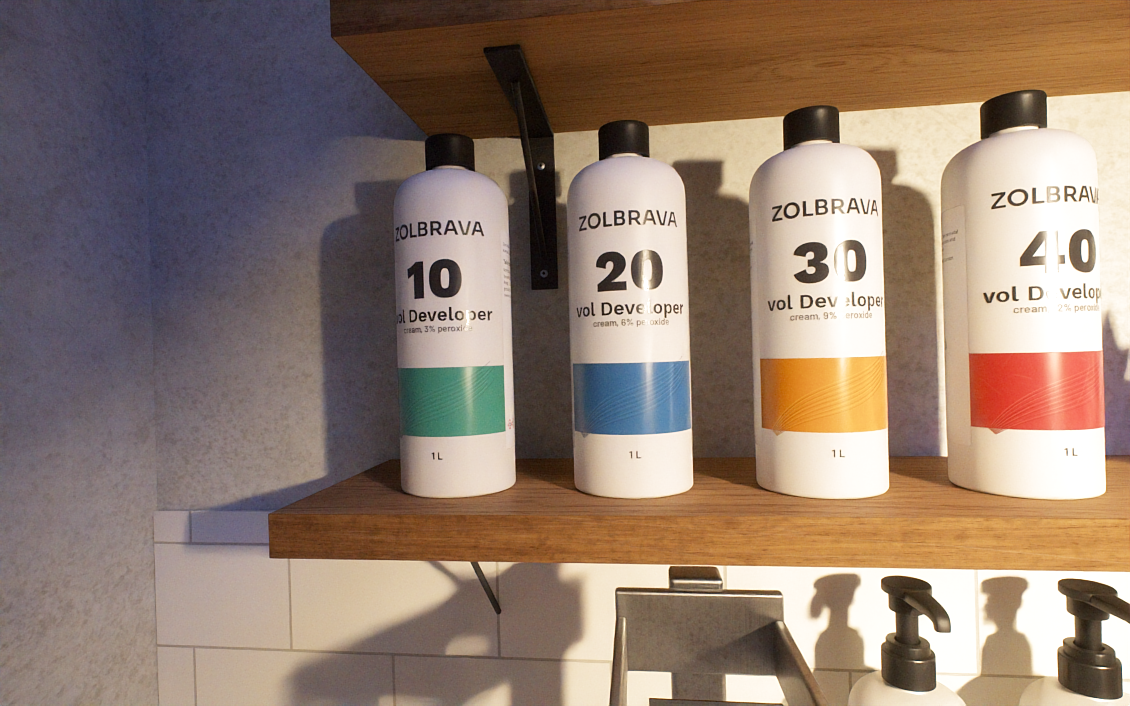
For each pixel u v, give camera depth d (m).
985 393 0.395
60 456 0.526
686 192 0.561
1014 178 0.382
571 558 0.374
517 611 0.576
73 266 0.543
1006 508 0.363
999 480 0.391
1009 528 0.343
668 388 0.412
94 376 0.561
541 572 0.573
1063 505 0.366
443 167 0.452
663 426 0.411
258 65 0.613
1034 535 0.341
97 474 0.561
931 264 0.535
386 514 0.389
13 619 0.483
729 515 0.365
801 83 0.481
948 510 0.362
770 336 0.414
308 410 0.609
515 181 0.581
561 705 0.571
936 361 0.535
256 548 0.609
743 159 0.555
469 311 0.427
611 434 0.411
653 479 0.409
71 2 0.548
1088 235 0.377
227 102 0.618
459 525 0.383
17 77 0.498
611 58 0.431
